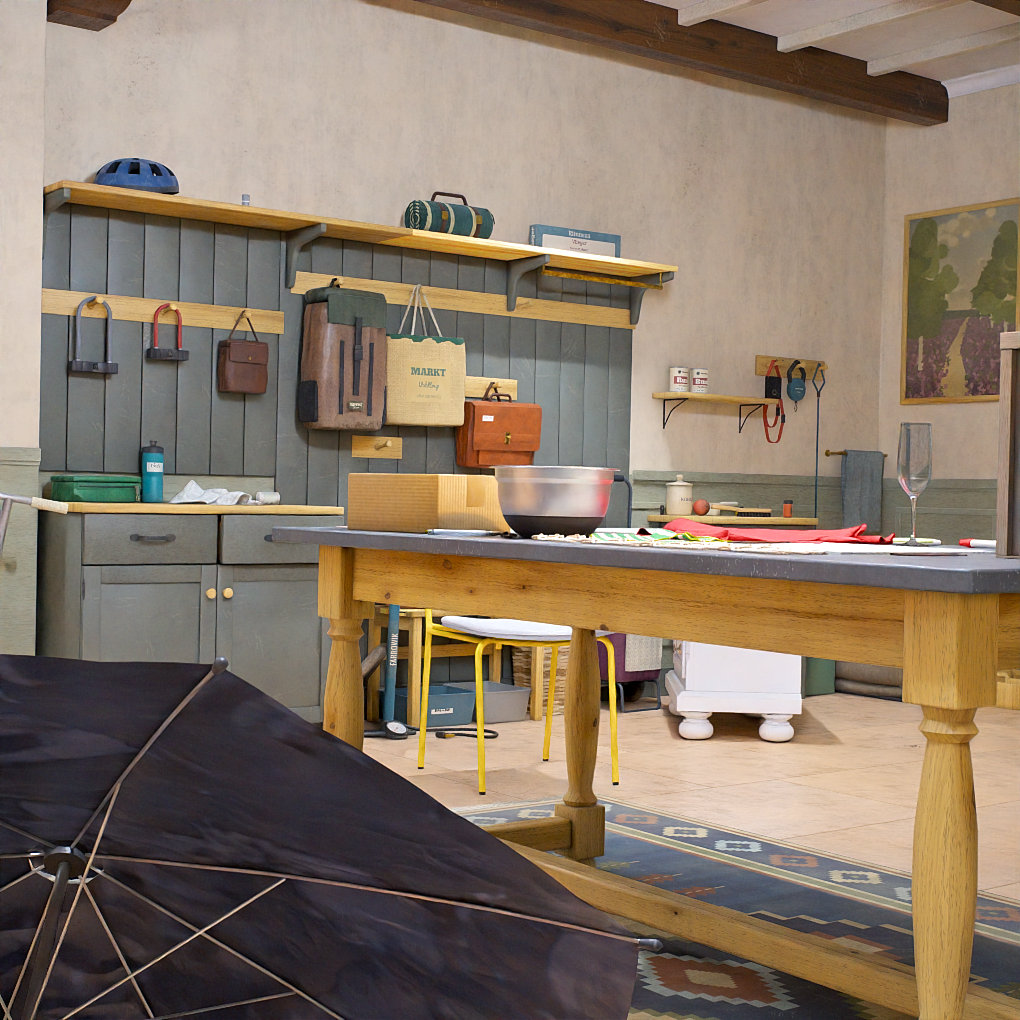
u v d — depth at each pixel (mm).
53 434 5194
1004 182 7132
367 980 1376
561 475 2678
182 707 1046
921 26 6495
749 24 6518
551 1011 1280
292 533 3156
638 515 6766
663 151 6802
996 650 2018
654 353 6799
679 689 5705
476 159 6211
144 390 5382
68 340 5222
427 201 5844
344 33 5839
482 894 1203
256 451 5643
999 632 2070
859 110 7549
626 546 2437
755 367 7163
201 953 1447
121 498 5132
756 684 5632
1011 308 7080
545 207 6423
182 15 5451
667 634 2432
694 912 2798
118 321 5320
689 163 6895
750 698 5601
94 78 5268
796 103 7288
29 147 5020
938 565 1960
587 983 1226
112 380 5312
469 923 1251
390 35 5959
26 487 5040
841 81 6928
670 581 2428
